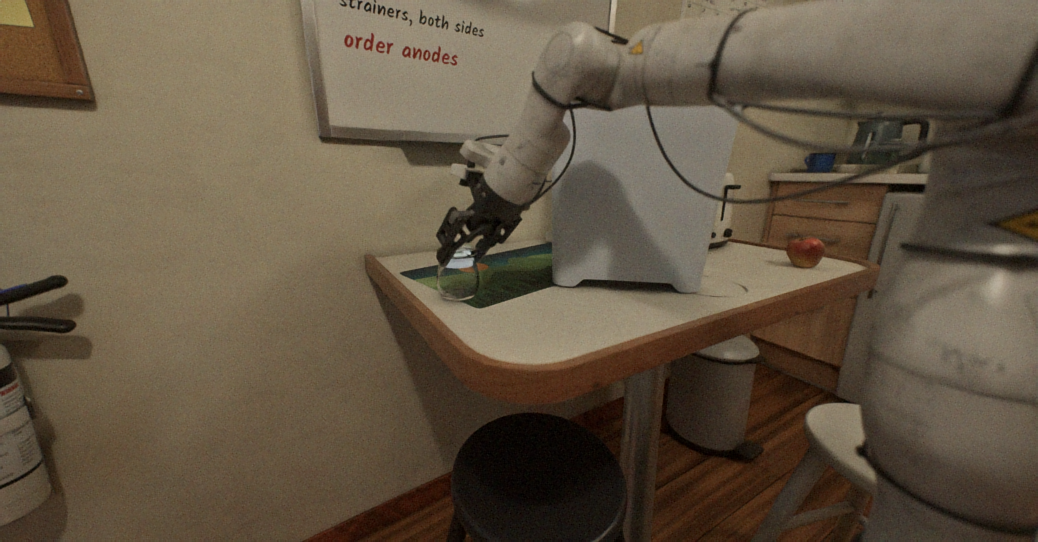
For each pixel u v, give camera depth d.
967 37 0.217
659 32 0.347
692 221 0.616
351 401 0.930
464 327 0.507
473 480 0.630
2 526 0.611
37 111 0.595
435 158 0.906
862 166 1.531
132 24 0.624
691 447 1.333
